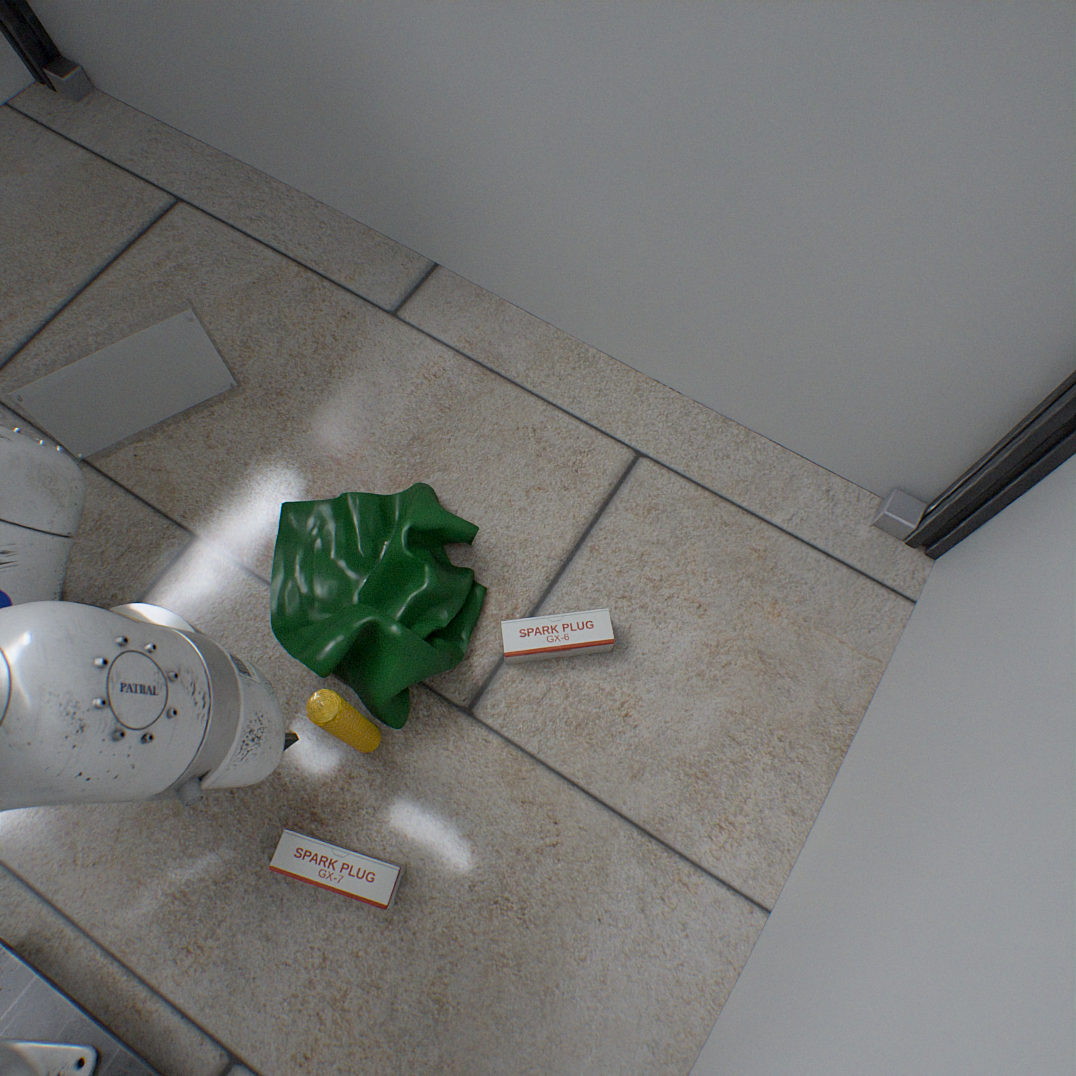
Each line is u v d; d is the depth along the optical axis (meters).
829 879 0.468
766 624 0.616
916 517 0.625
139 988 0.508
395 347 0.713
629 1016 0.508
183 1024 0.500
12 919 0.522
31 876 0.533
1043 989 0.243
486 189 0.625
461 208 0.662
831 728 0.585
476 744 0.576
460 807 0.558
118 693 0.280
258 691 0.385
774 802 0.564
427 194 0.673
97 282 0.737
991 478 0.527
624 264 0.605
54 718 0.259
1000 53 0.347
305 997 0.509
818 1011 0.378
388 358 0.708
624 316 0.656
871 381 0.560
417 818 0.555
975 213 0.414
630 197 0.547
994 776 0.348
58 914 0.524
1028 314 0.444
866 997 0.342
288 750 0.572
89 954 0.515
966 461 0.570
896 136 0.405
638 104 0.481
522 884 0.539
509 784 0.565
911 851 0.386
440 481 0.661
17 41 0.795
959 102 0.373
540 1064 0.496
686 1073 0.495
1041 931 0.257
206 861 0.541
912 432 0.578
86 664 0.272
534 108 0.529
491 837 0.551
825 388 0.592
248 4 0.598
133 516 0.642
